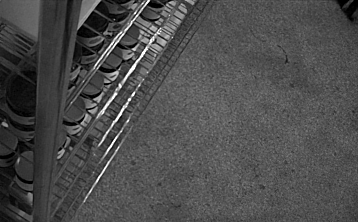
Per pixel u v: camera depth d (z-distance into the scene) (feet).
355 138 8.526
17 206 5.095
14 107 2.864
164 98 7.974
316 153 8.232
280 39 8.942
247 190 7.708
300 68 8.804
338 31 9.350
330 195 8.001
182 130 7.838
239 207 7.575
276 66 8.698
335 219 7.861
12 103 2.848
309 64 8.884
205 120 7.992
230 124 8.067
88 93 4.247
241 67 8.522
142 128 7.699
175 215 7.306
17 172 3.850
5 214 5.521
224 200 7.563
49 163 2.601
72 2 1.430
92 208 7.070
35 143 2.421
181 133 7.815
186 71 8.247
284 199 7.791
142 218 7.180
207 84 8.246
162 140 7.700
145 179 7.409
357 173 8.274
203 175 7.638
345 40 9.307
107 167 7.346
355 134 8.557
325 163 8.201
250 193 7.700
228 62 8.499
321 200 7.931
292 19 9.186
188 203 7.419
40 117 2.107
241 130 8.072
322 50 9.078
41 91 1.905
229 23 8.813
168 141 7.716
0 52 5.252
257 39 8.822
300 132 8.311
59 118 2.137
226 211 7.504
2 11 2.271
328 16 9.433
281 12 9.187
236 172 7.779
